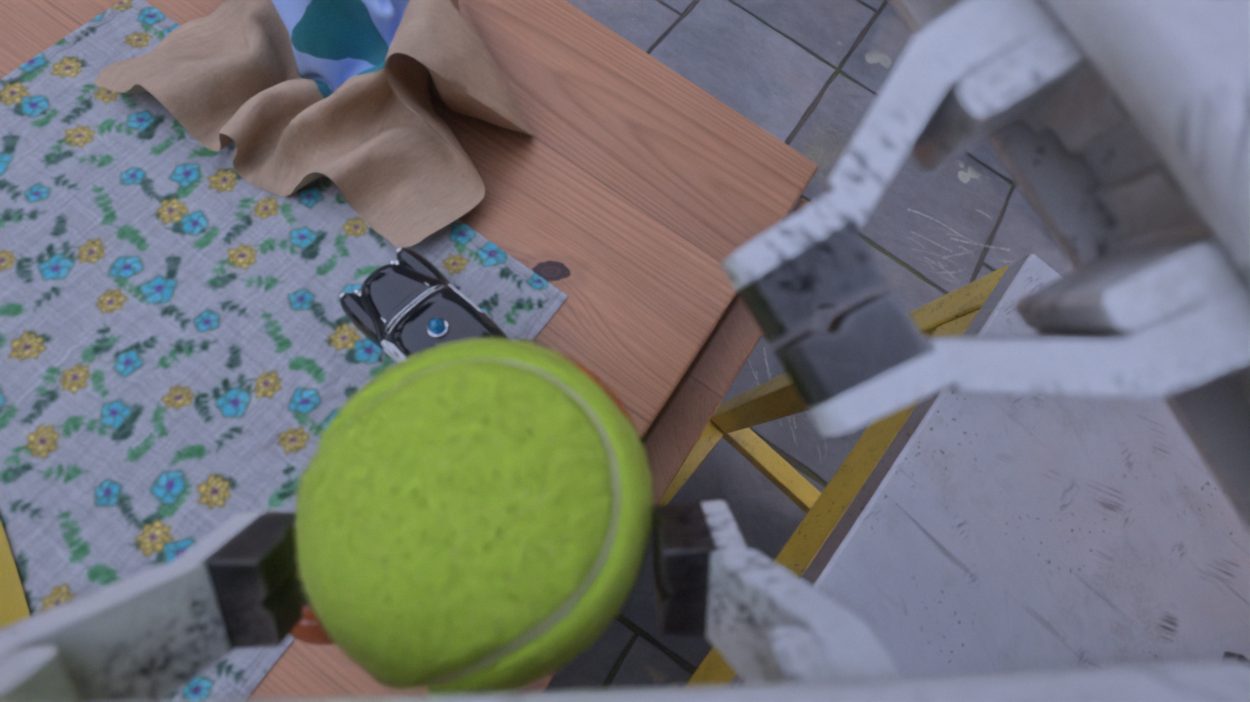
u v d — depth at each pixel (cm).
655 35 129.1
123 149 24.8
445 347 8.4
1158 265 5.1
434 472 6.4
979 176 131.2
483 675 6.8
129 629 6.6
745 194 29.5
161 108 25.7
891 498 22.3
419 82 24.5
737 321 30.5
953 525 22.4
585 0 129.2
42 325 21.9
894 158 5.9
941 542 22.1
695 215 28.6
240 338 23.0
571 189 27.9
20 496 20.0
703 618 8.0
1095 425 25.0
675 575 7.8
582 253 26.9
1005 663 21.0
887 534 21.8
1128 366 5.2
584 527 6.9
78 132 24.7
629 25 128.8
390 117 27.3
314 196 25.5
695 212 28.6
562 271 26.4
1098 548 23.1
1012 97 5.4
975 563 22.0
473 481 6.4
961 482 23.0
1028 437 24.2
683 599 7.9
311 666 19.9
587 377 8.8
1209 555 23.8
